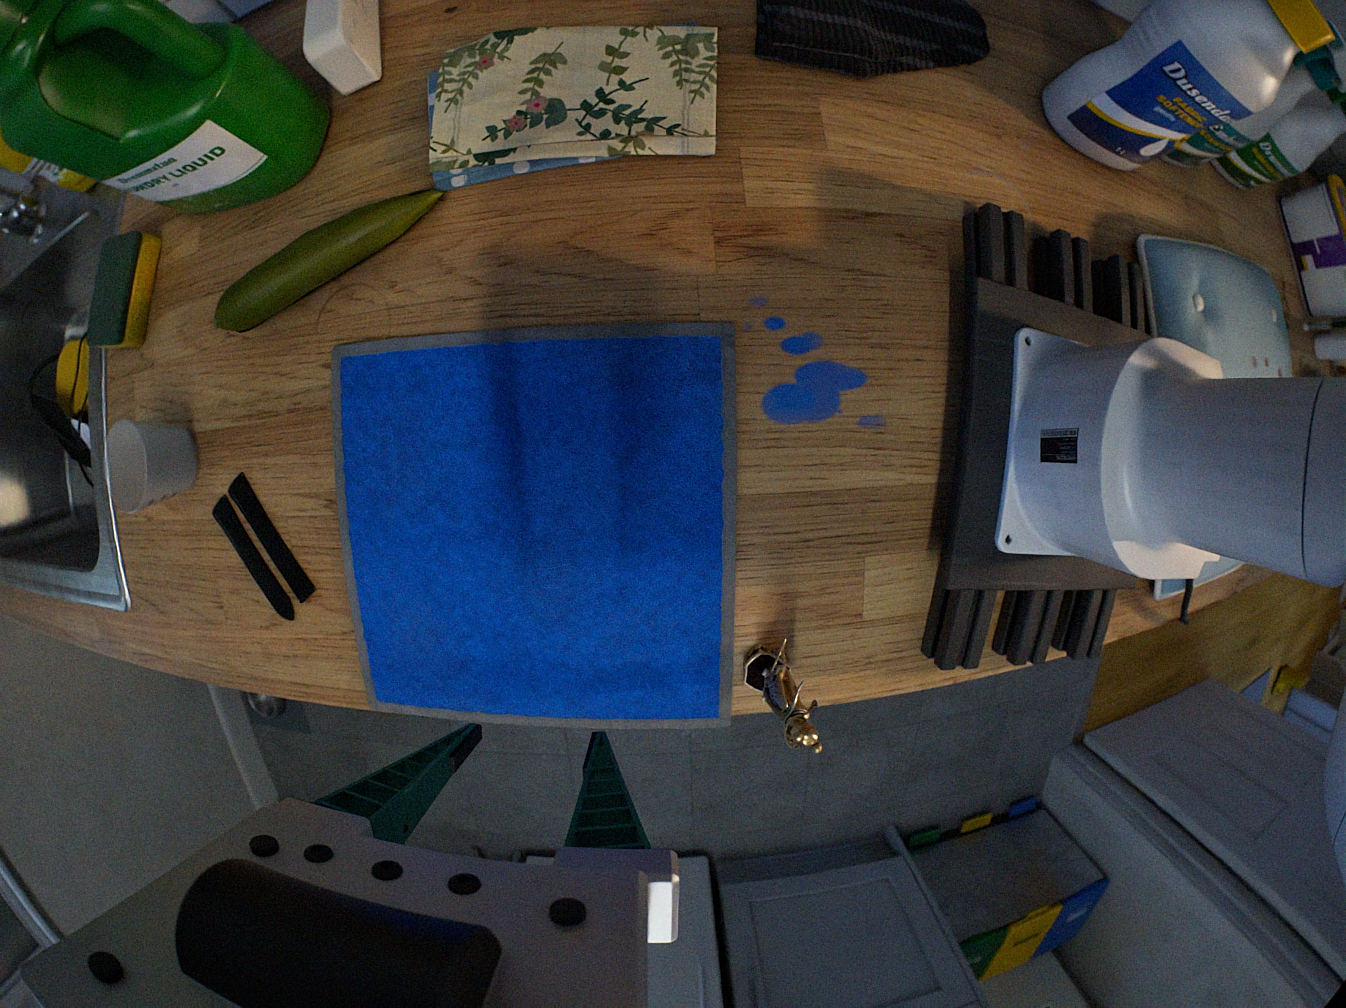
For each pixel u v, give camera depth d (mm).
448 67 254
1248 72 80
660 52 252
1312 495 72
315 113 243
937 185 267
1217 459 121
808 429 286
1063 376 212
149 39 100
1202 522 133
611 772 147
